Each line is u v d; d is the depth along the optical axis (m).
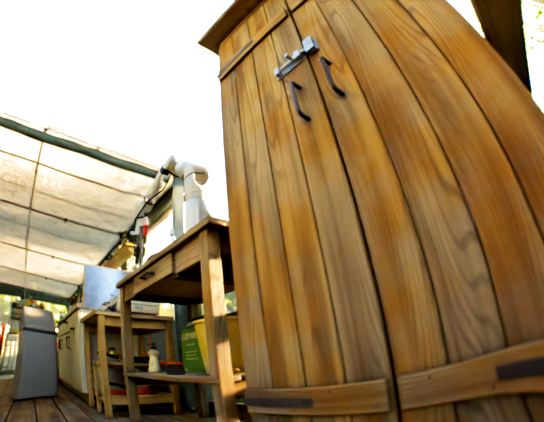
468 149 0.509
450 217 0.514
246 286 0.880
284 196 0.852
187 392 1.821
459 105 0.535
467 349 0.425
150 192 1.707
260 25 1.199
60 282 5.238
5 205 2.665
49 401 1.788
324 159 0.776
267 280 0.824
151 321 1.969
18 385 1.826
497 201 0.450
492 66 0.483
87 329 2.048
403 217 0.587
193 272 1.275
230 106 1.193
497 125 0.468
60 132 1.927
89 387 1.818
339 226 0.697
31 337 2.067
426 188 0.563
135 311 1.937
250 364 0.794
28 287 5.620
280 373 0.712
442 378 0.429
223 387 0.862
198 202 1.243
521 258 0.396
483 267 0.446
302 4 1.015
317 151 0.800
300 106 0.889
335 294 0.661
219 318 0.976
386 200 0.624
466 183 0.502
